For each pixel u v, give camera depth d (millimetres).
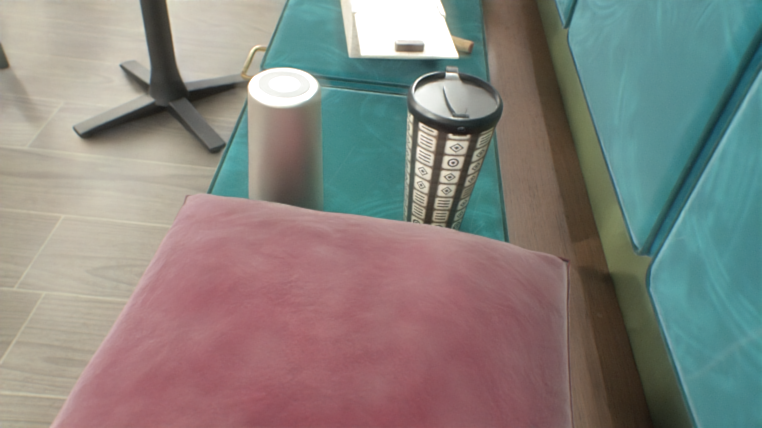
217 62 1837
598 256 790
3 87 1651
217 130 1596
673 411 590
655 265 517
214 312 467
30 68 1727
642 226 548
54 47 1816
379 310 469
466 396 427
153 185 1423
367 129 855
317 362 433
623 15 648
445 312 471
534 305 515
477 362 447
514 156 931
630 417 627
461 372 438
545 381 467
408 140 634
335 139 832
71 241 1280
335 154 808
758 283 380
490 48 1174
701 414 426
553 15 1191
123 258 1258
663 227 529
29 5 1981
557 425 447
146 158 1491
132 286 1208
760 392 369
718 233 427
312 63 972
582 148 928
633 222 563
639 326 677
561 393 473
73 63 1764
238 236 531
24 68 1724
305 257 511
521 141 961
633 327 692
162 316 468
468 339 458
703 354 430
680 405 579
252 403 409
